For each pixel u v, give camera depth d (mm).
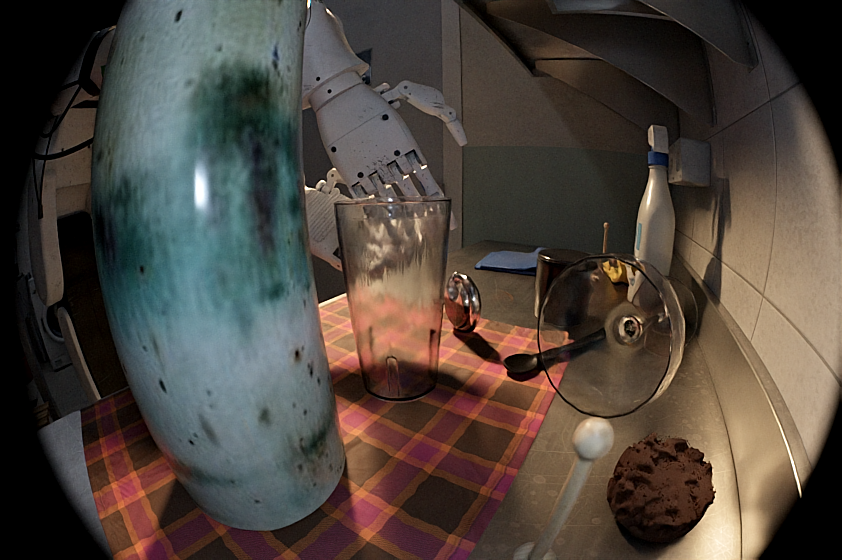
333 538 132
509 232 963
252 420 115
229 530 120
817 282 89
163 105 70
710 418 189
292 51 108
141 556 72
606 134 728
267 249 115
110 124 63
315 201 353
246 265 107
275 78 102
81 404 1066
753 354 169
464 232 1043
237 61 83
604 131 728
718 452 151
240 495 116
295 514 136
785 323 131
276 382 123
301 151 139
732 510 99
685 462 134
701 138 372
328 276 1459
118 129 64
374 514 151
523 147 865
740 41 125
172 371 93
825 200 73
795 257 121
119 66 56
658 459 143
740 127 206
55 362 1225
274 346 122
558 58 644
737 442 142
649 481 129
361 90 251
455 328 392
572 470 80
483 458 195
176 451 102
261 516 124
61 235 274
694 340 324
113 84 58
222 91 83
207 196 90
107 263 78
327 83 235
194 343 96
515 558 102
